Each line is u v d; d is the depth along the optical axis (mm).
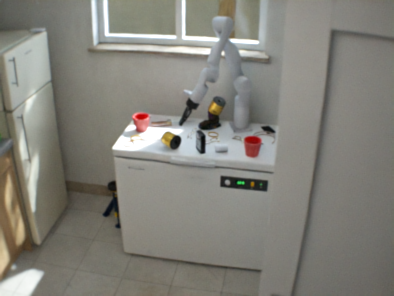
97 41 3227
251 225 2824
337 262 1307
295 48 1048
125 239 3063
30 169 2927
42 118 3033
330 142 1144
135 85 3271
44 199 3163
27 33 2869
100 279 2918
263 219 2787
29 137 2878
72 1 3045
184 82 3197
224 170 2672
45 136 3103
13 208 2834
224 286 2894
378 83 1037
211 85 3173
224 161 2640
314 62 1050
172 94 3255
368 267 1283
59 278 2902
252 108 3200
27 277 2886
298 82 1084
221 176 2691
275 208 1267
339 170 1171
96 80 3305
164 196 2834
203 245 2966
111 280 2915
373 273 1287
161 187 2806
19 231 2927
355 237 1249
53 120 3203
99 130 3501
